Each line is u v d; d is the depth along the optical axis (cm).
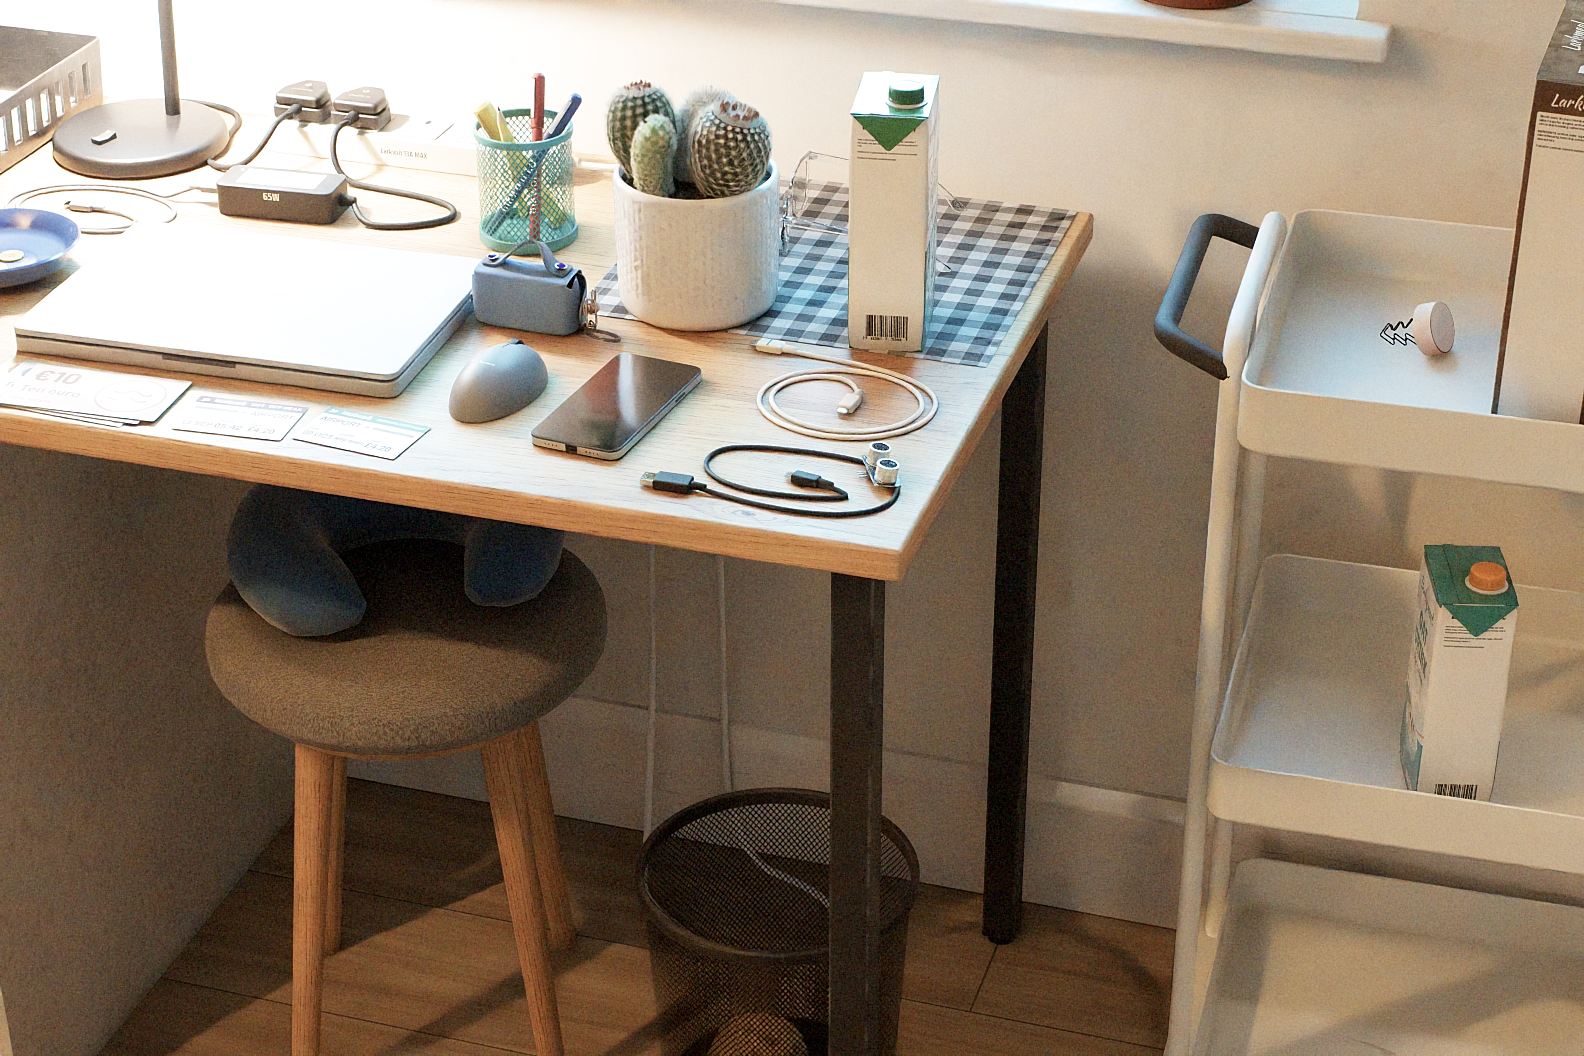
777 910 256.2
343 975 271.3
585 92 255.8
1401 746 228.4
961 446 206.1
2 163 250.3
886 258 215.3
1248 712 235.2
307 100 252.7
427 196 244.9
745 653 279.6
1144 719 269.2
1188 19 231.2
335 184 241.4
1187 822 228.2
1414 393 214.2
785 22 246.7
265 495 240.6
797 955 230.5
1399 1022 250.8
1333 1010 252.3
